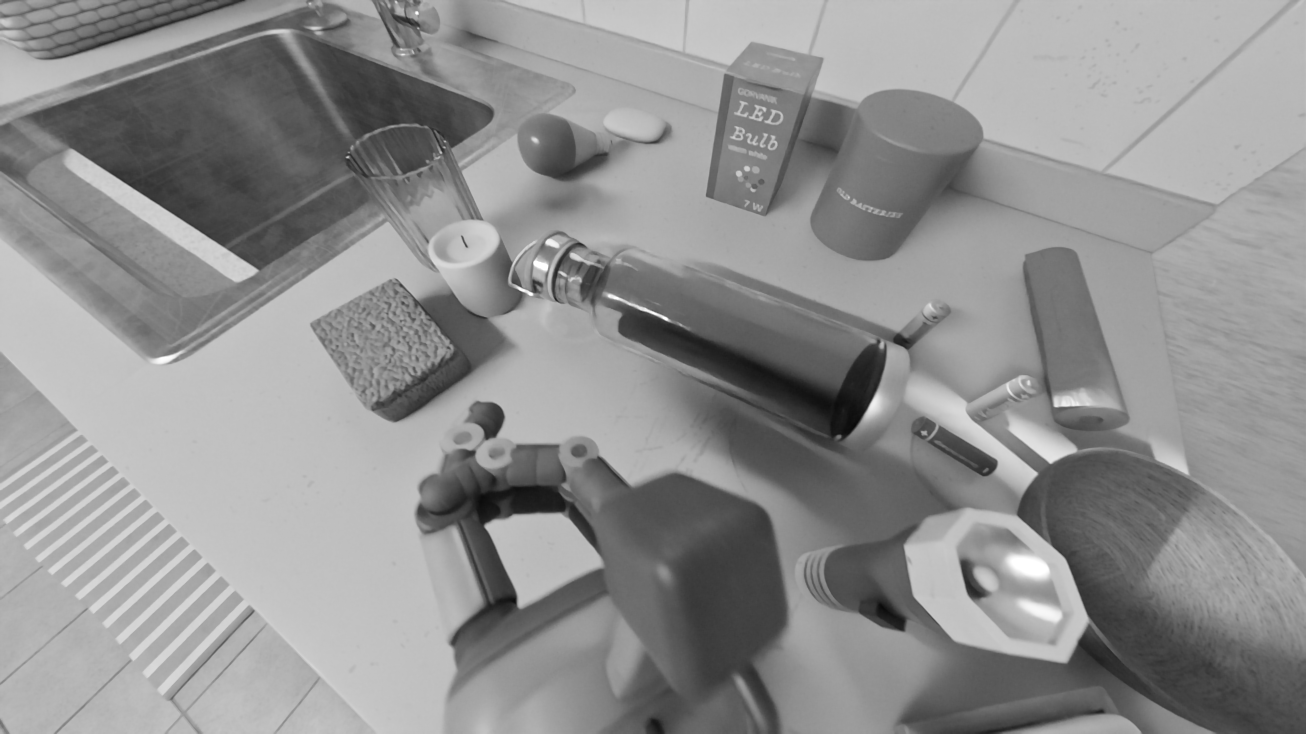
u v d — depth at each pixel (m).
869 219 0.320
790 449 0.260
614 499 0.059
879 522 0.237
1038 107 0.347
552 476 0.135
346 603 0.208
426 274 0.333
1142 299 0.343
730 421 0.270
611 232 0.369
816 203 0.372
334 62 0.589
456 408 0.269
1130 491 0.222
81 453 1.106
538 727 0.073
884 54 0.374
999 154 0.378
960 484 0.251
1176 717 0.193
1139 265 0.366
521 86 0.509
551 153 0.368
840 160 0.320
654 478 0.065
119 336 0.288
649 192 0.403
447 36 0.590
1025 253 0.370
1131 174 0.348
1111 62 0.307
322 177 0.710
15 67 0.501
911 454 0.261
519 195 0.394
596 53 0.516
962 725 0.162
